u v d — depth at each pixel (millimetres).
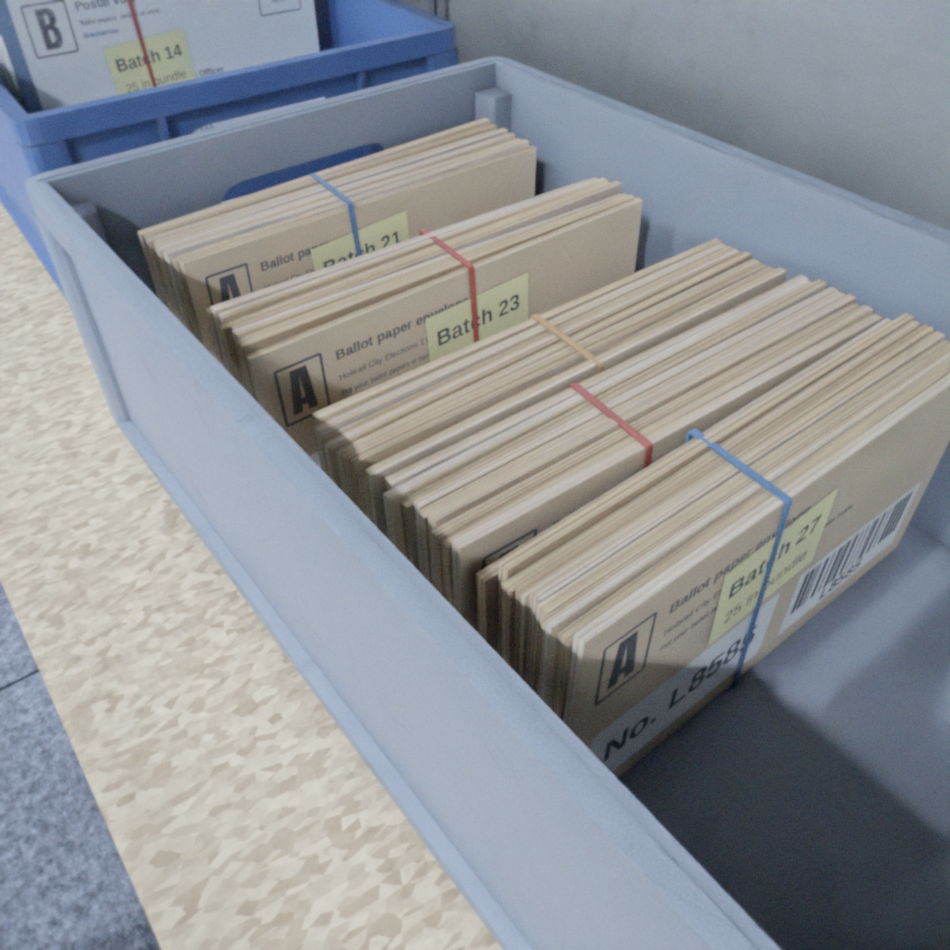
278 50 669
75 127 470
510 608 254
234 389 278
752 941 154
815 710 342
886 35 636
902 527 391
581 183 448
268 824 325
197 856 316
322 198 438
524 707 190
